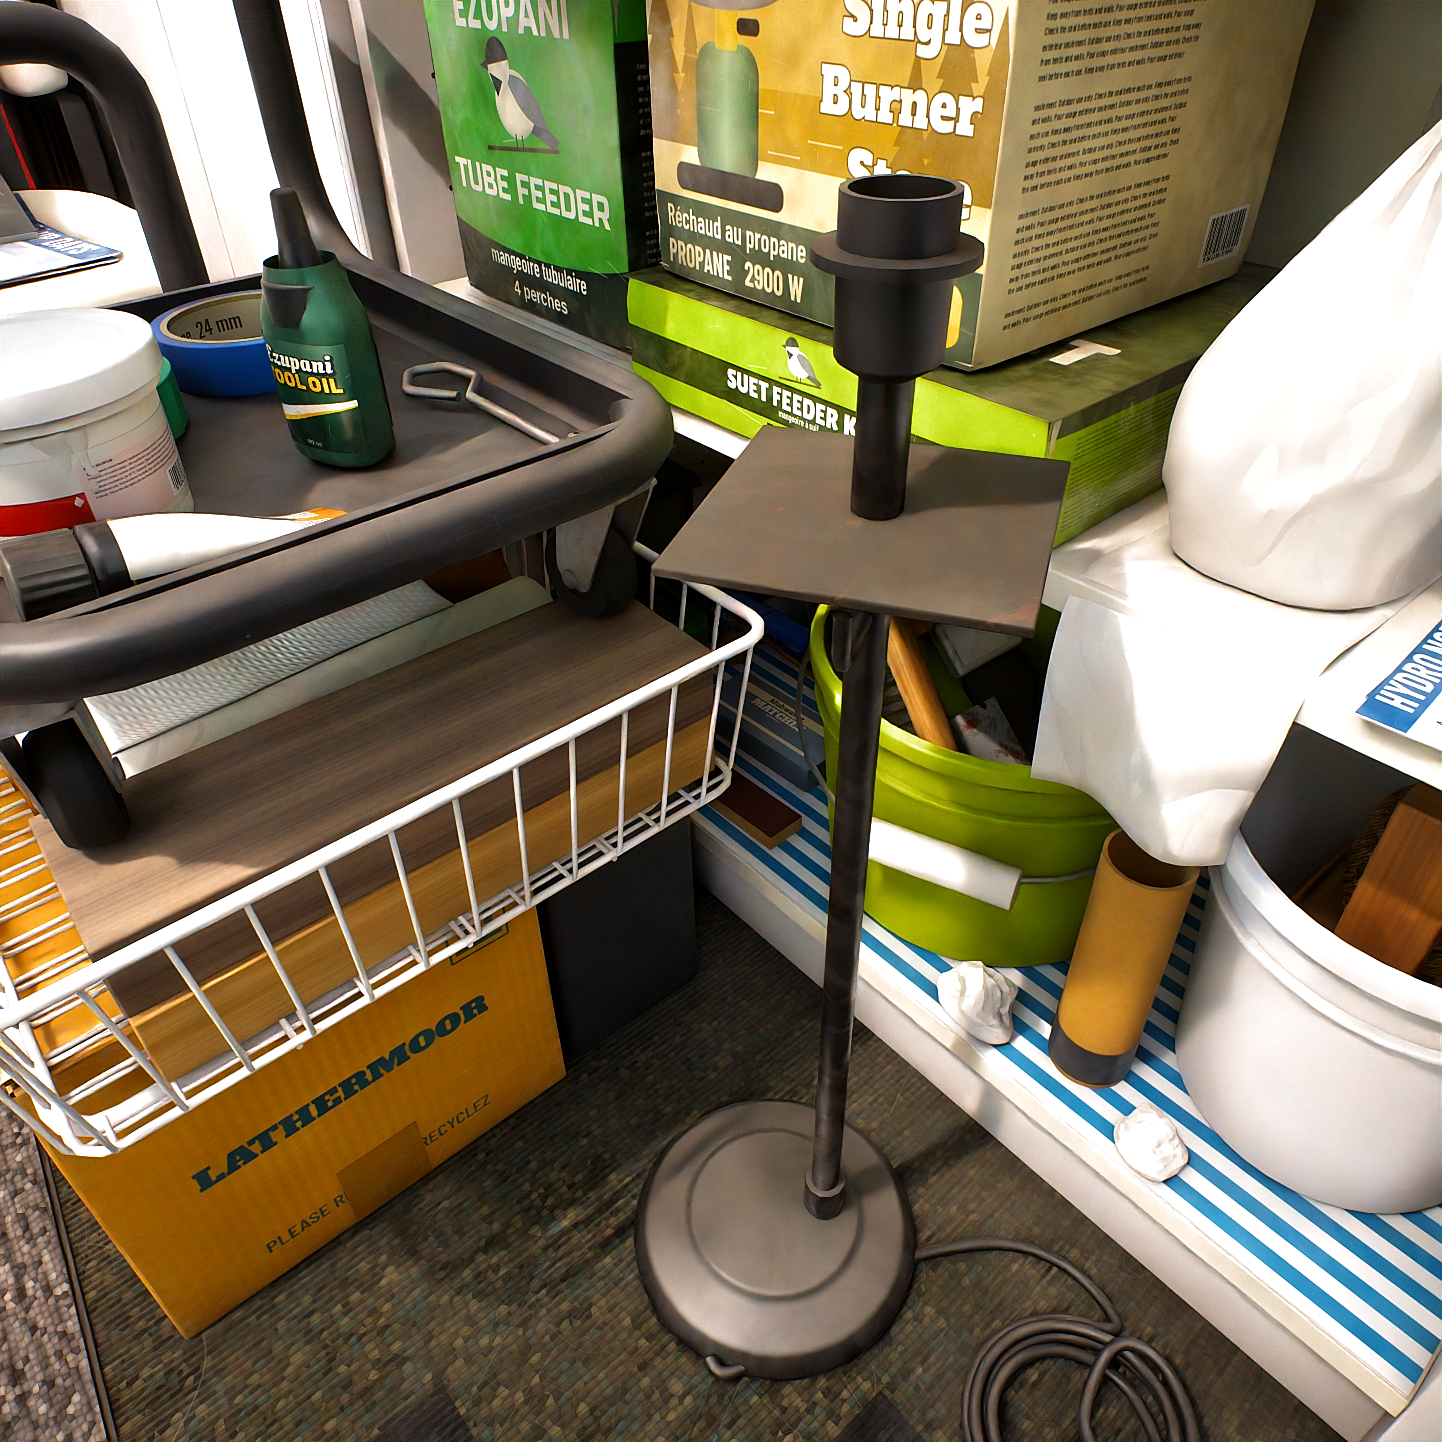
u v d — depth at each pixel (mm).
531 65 539
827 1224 587
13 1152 653
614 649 506
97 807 384
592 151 530
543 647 509
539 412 495
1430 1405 431
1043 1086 561
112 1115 409
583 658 501
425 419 492
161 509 390
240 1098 514
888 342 290
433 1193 632
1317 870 570
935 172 383
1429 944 425
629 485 417
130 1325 577
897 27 372
